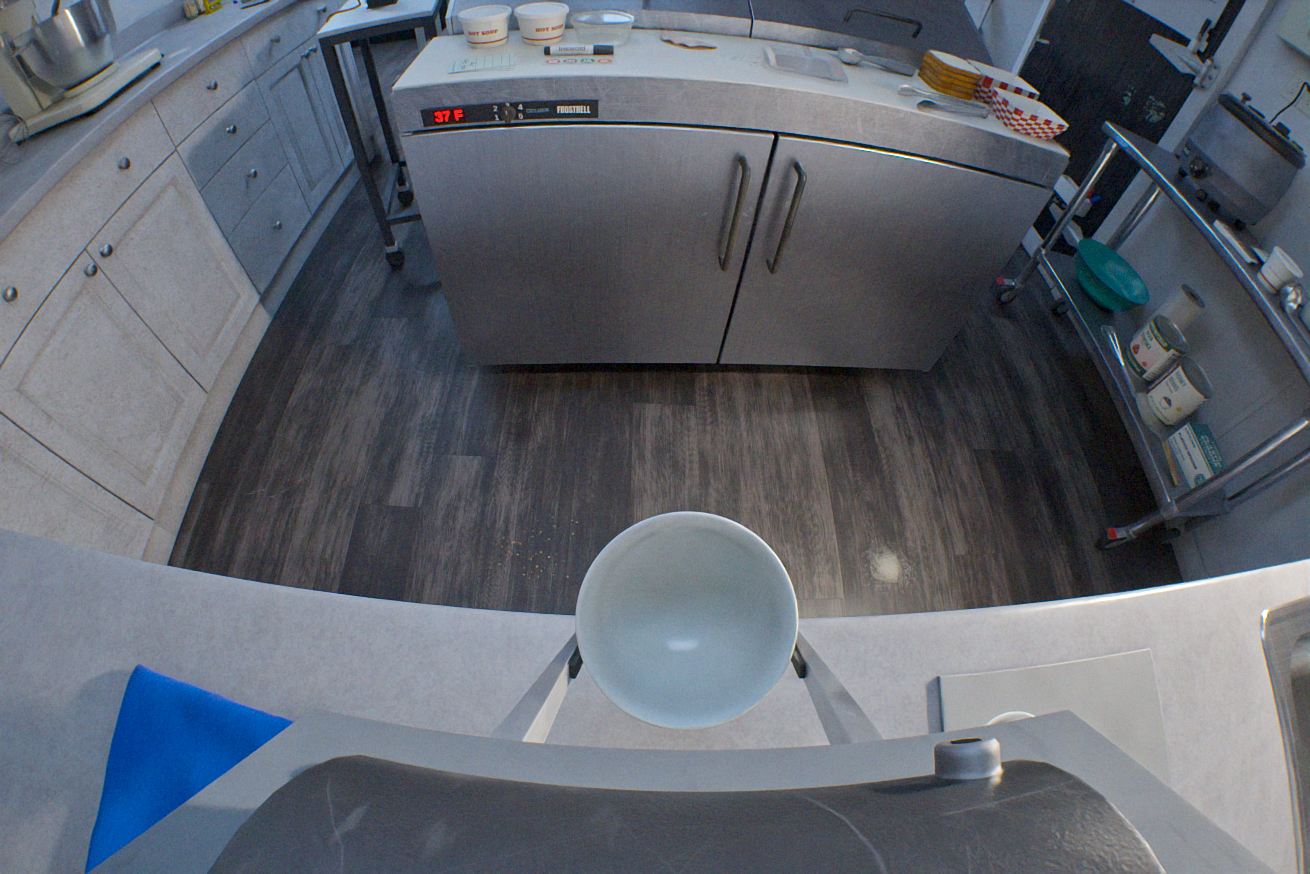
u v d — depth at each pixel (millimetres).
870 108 761
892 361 1383
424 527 1244
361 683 245
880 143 822
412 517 1255
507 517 1270
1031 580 1221
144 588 255
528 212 948
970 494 1357
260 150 1334
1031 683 250
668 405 1462
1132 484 1401
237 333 1388
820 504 1324
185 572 265
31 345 666
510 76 717
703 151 846
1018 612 277
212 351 1285
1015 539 1286
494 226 971
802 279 1121
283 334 1558
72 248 733
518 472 1335
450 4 835
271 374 1470
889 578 1223
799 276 1113
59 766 186
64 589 245
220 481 1269
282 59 1309
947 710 244
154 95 833
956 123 764
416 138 784
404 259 1755
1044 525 1311
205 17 1201
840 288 1143
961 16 924
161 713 210
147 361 1029
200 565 1138
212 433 1328
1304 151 656
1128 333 1375
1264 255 744
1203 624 266
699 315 1221
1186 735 224
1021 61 1846
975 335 1703
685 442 1403
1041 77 1713
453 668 254
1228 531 1054
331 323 1586
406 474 1316
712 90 751
